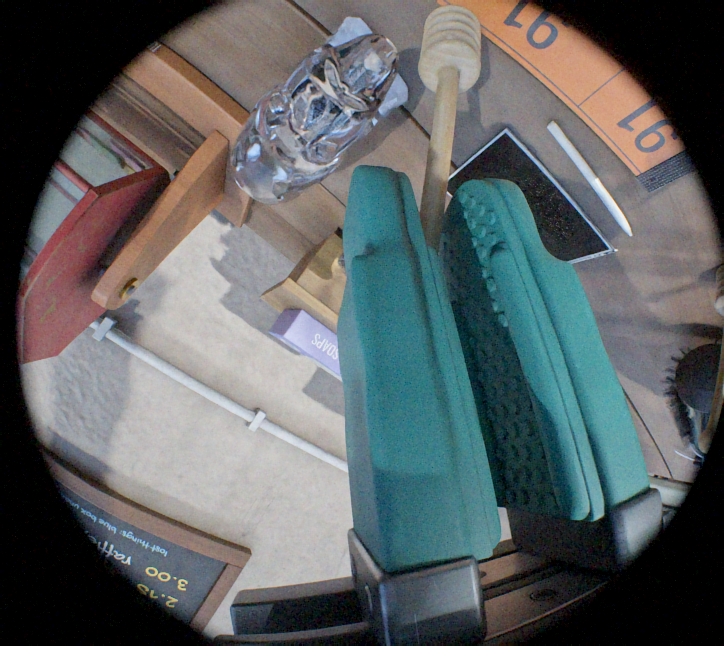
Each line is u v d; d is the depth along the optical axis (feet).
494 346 0.211
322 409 2.197
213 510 1.844
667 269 0.567
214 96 0.800
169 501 1.724
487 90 0.485
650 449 1.361
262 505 1.990
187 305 1.801
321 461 2.190
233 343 1.925
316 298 1.100
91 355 1.554
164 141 1.176
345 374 0.205
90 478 1.507
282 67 0.652
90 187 0.671
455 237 0.262
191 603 1.695
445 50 0.278
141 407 1.674
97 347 1.570
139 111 1.045
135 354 1.607
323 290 1.128
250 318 1.974
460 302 0.257
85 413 1.528
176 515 1.738
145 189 0.883
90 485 1.462
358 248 0.202
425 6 0.408
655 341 0.759
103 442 1.568
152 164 0.916
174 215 0.970
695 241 0.476
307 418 2.146
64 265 0.717
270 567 1.999
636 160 0.397
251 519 1.953
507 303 0.184
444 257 0.283
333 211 1.107
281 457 2.058
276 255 2.052
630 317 0.746
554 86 0.381
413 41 0.472
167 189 0.902
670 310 0.645
